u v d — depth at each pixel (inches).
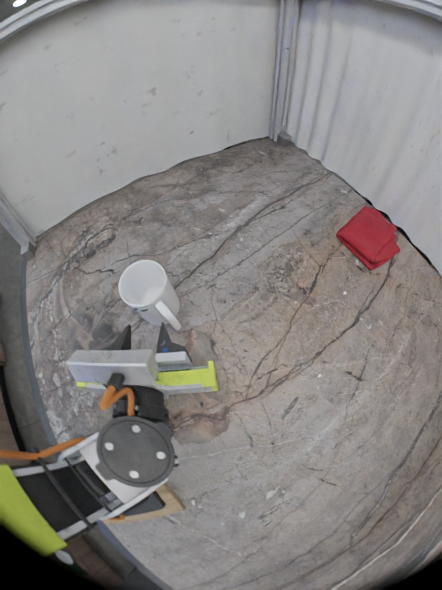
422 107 12.05
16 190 14.41
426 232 17.83
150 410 7.09
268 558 4.40
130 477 3.48
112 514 2.56
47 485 1.99
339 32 13.43
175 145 24.03
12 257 49.83
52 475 2.42
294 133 28.63
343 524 5.91
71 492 2.48
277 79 22.39
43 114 11.97
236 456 10.05
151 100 17.87
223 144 27.47
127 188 23.50
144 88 16.43
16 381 29.14
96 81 13.29
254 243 19.25
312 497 7.91
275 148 28.47
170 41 13.99
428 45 7.79
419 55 9.14
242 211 21.35
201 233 19.75
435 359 12.87
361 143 20.28
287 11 14.10
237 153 27.40
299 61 20.02
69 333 13.85
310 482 8.68
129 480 3.38
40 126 12.53
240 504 7.82
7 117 9.22
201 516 7.02
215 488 8.55
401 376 12.54
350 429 10.76
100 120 16.45
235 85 21.71
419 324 14.83
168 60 15.60
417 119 13.15
